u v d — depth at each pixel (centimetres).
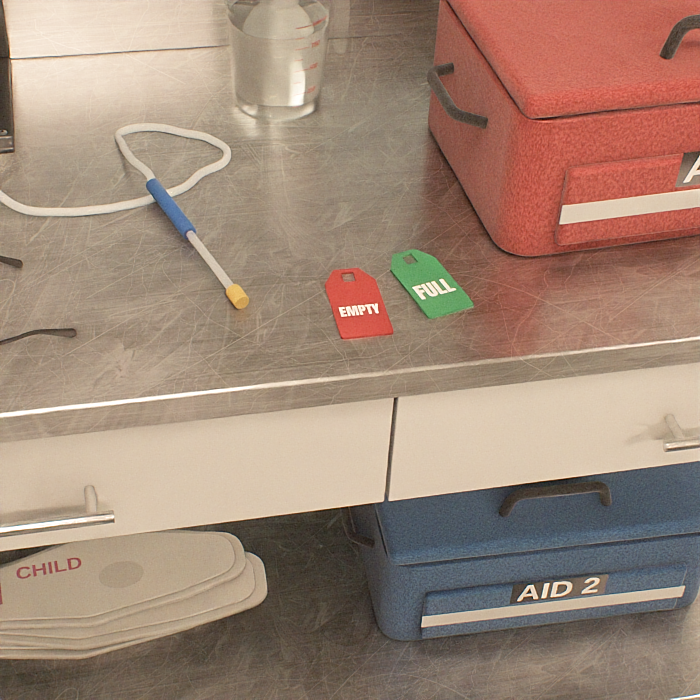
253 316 125.2
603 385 128.8
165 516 127.9
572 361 124.5
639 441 135.5
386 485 133.5
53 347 120.7
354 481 130.4
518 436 131.1
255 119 150.9
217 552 185.6
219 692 172.8
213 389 117.6
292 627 181.0
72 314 124.2
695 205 133.2
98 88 154.3
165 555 184.7
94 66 157.9
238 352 121.4
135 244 132.6
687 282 132.3
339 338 123.5
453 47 138.5
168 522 128.6
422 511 172.8
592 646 181.0
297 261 131.8
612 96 123.2
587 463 136.1
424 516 172.2
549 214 130.5
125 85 155.1
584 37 129.9
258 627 180.8
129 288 127.5
